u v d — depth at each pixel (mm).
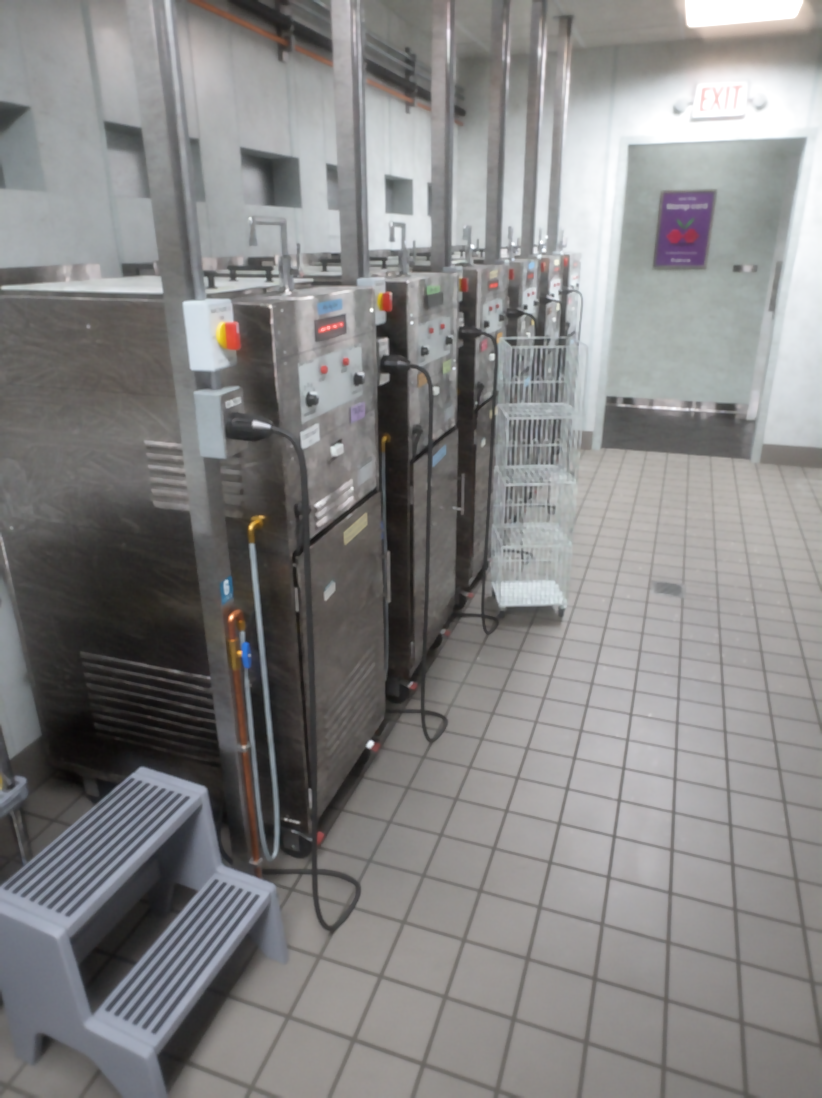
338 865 2045
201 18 2646
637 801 2270
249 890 1697
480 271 2851
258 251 3164
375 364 1980
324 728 1925
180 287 1337
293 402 1584
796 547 4092
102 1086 1522
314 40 3283
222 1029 1627
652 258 6911
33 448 1782
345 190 1948
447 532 2813
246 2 2778
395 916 1892
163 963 1529
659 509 4669
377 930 1854
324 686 1892
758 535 4256
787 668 2958
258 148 3074
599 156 5218
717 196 6572
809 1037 1608
